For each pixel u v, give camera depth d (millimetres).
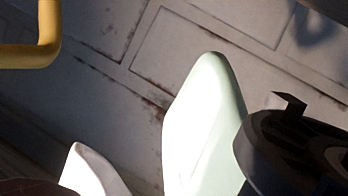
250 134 114
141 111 668
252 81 615
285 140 119
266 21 606
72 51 699
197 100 206
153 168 665
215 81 203
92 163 228
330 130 140
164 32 651
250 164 109
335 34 580
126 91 674
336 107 582
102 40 681
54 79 709
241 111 204
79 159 218
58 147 709
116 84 678
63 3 698
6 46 386
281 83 603
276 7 601
